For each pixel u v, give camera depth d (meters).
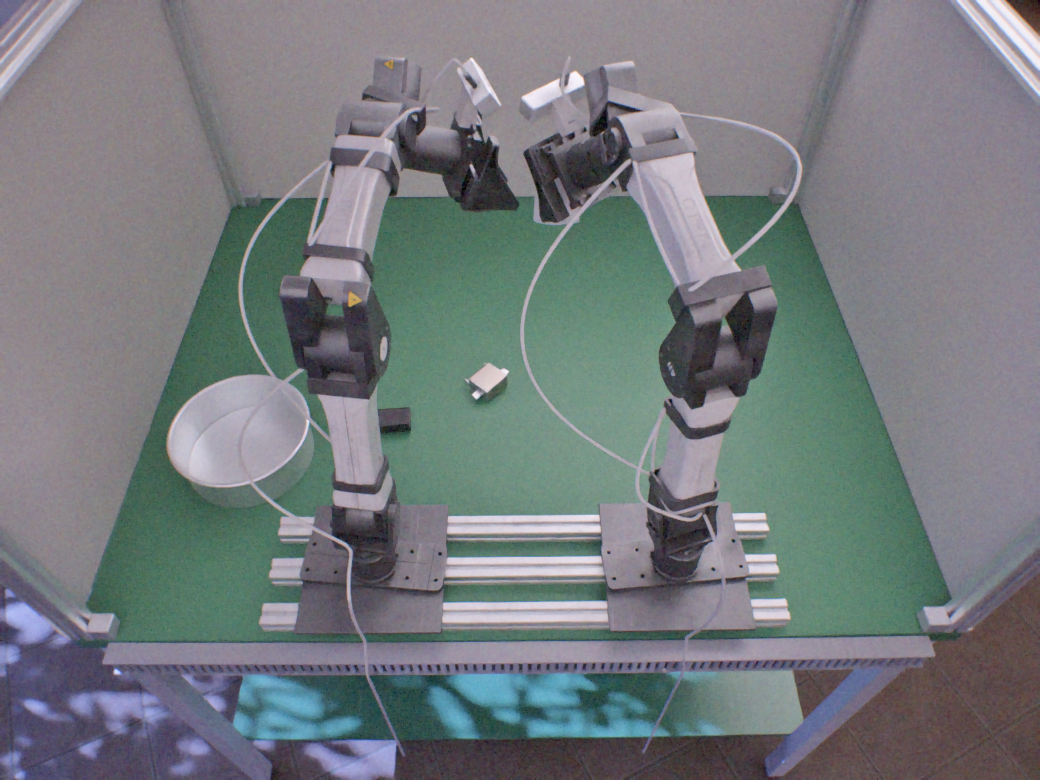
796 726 1.591
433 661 1.019
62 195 1.017
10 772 1.739
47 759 1.759
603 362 1.356
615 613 1.021
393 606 1.027
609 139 0.824
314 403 1.297
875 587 1.082
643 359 1.361
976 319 1.009
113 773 1.740
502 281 1.492
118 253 1.164
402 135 0.843
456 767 1.753
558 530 1.108
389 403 1.297
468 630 1.039
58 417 1.006
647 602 1.030
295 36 1.385
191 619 1.052
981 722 1.813
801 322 1.420
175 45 1.362
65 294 1.024
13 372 0.914
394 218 1.618
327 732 1.585
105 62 1.124
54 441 0.997
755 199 1.661
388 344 0.843
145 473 1.206
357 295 0.746
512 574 1.063
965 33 1.022
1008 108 0.935
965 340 1.034
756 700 1.626
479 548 1.123
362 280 0.764
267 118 1.513
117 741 1.785
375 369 0.804
